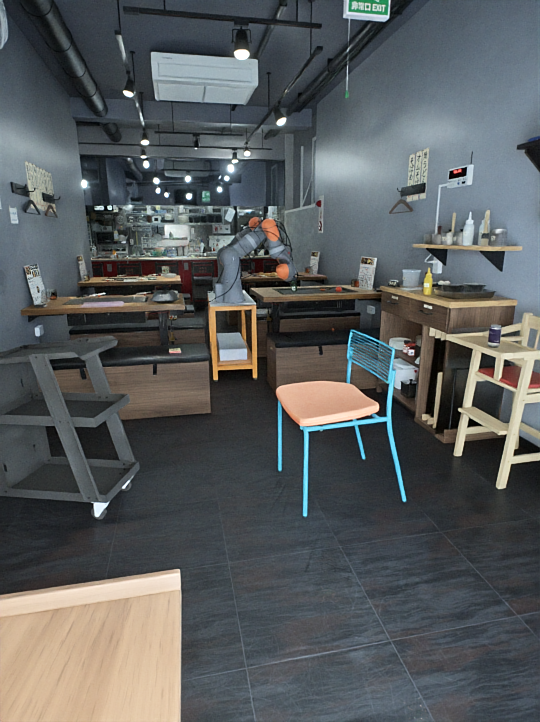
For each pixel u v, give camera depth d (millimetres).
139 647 334
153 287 5629
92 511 2005
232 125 6055
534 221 2474
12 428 2108
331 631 1436
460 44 2996
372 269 4341
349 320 4774
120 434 2206
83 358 1810
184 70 4078
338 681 1275
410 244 3783
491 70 2728
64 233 4811
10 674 312
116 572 1694
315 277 5851
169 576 420
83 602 405
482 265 2913
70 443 1899
